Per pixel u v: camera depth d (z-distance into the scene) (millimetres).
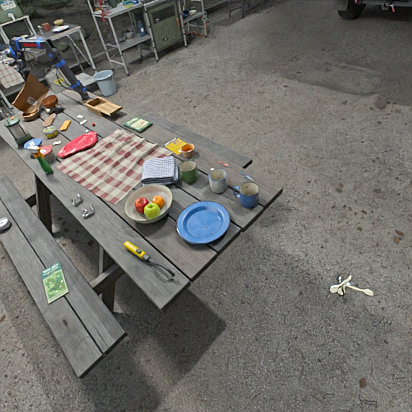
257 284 1778
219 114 3243
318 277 1753
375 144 2527
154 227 1227
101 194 1422
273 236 2007
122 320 1732
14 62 1923
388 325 1513
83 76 4192
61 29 3561
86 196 1429
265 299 1705
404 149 2432
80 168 1601
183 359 1539
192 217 1223
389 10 4889
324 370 1414
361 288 1669
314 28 4749
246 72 3914
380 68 3483
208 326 1642
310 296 1680
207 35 5240
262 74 3803
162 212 1277
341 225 1991
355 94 3146
